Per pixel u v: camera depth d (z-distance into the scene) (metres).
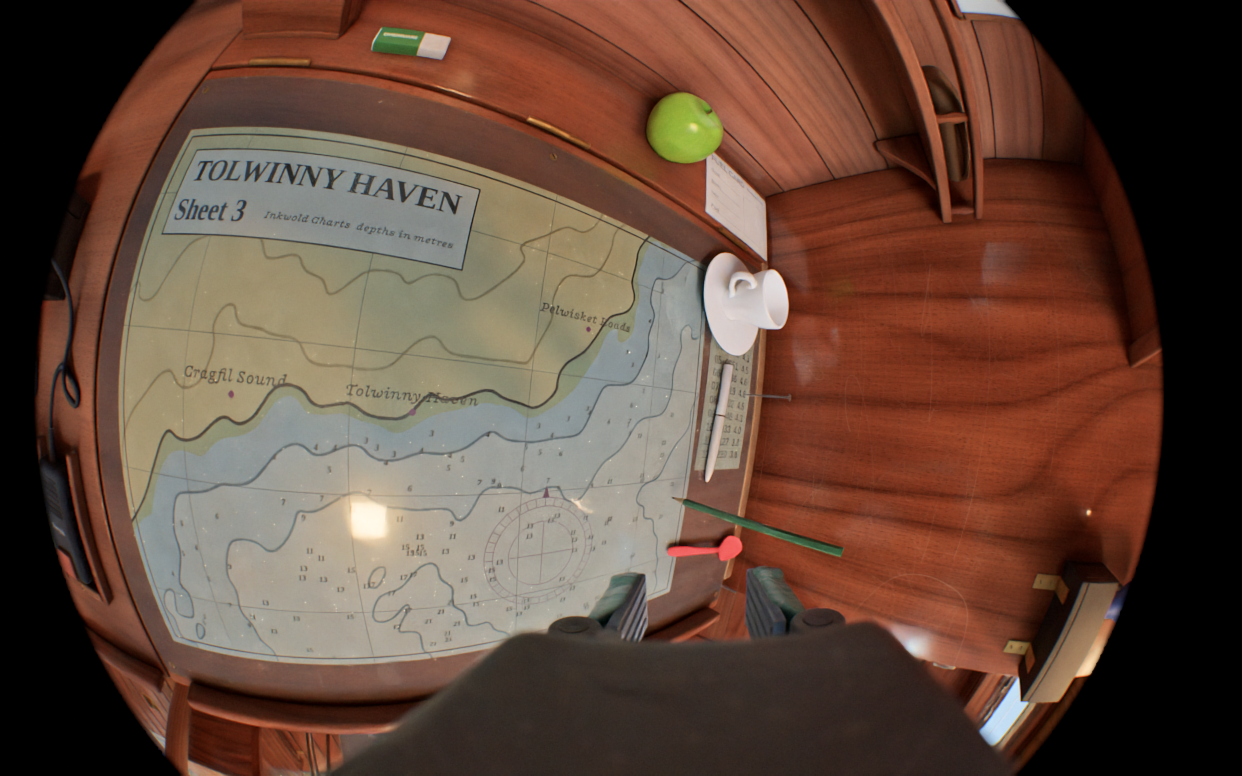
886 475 0.301
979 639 0.143
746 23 0.168
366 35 0.126
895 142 0.232
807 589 0.352
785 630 0.073
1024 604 0.107
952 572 0.206
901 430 0.293
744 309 0.335
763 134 0.323
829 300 0.377
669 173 0.322
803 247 0.407
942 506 0.237
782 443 0.420
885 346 0.315
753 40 0.187
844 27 0.126
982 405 0.211
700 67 0.242
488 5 0.169
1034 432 0.150
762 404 0.451
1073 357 0.102
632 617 0.094
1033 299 0.148
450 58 0.175
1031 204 0.119
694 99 0.245
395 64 0.151
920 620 0.219
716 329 0.351
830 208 0.369
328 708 0.136
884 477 0.302
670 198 0.330
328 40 0.107
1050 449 0.128
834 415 0.365
